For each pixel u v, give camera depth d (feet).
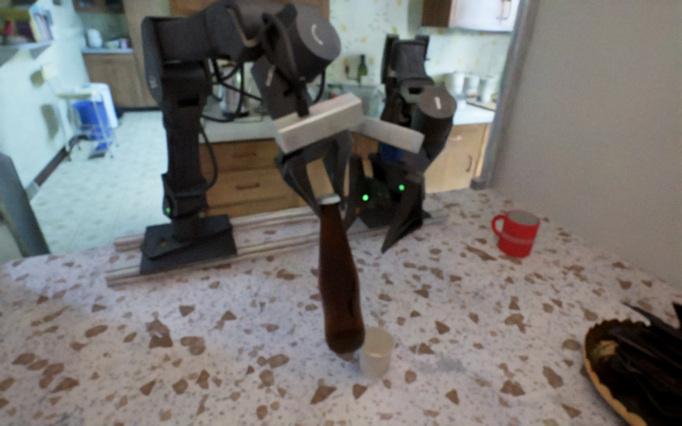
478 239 3.149
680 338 1.650
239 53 1.364
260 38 1.304
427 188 7.356
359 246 2.977
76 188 10.179
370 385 1.833
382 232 3.177
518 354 2.045
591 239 3.183
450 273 2.697
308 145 1.298
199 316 2.211
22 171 9.463
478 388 1.842
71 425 1.599
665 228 2.652
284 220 3.241
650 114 2.631
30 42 9.757
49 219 8.608
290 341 2.066
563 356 2.045
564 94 3.212
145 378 1.820
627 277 2.738
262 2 1.402
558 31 3.176
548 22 3.249
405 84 2.035
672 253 2.635
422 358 1.995
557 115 3.304
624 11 2.685
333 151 1.412
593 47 2.926
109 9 16.682
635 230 2.841
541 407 1.762
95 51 16.351
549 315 2.337
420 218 1.730
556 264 2.855
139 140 14.294
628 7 2.657
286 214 3.221
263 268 2.664
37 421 1.609
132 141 14.147
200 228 2.726
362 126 1.575
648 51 2.584
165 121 2.136
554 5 3.174
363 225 3.093
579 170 3.190
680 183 2.527
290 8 1.207
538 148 3.541
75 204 9.330
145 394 1.743
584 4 2.940
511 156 3.863
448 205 3.731
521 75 3.595
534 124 3.542
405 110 1.922
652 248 2.750
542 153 3.508
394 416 1.693
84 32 17.416
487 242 3.111
